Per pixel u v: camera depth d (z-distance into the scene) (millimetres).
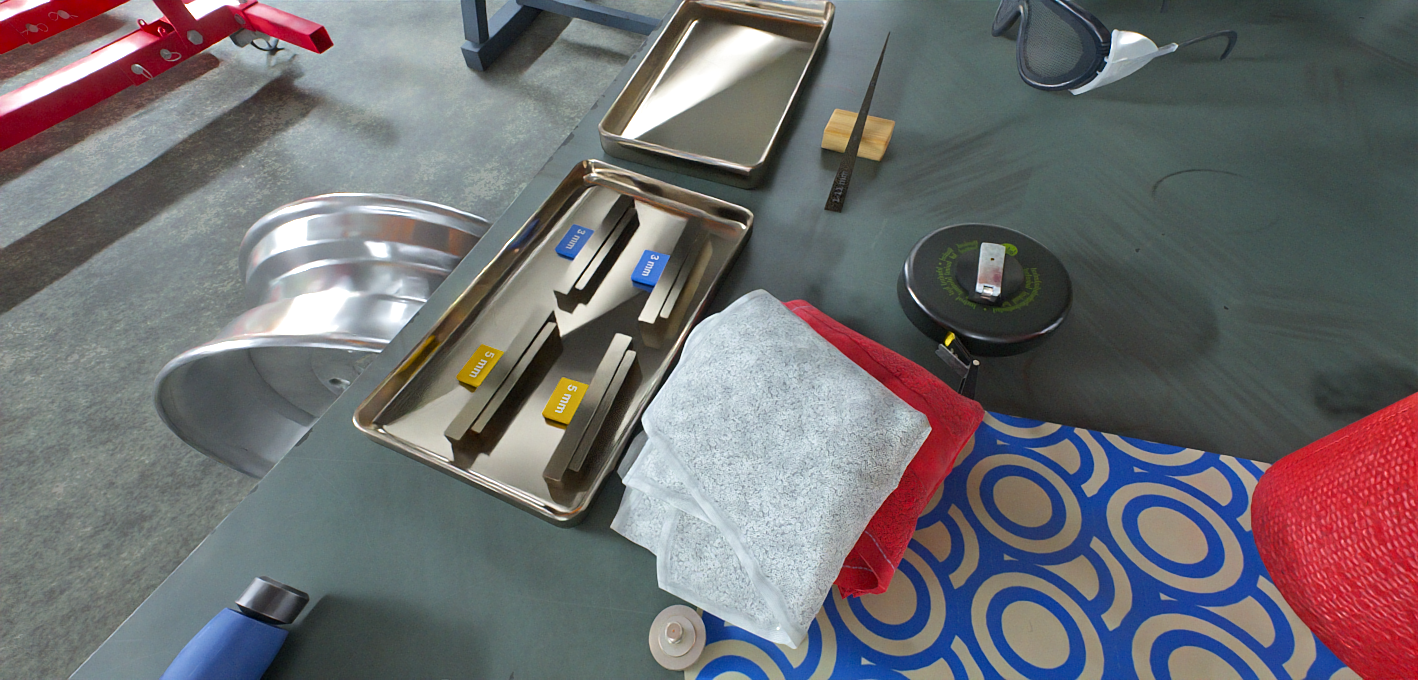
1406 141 524
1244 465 379
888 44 631
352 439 401
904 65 612
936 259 442
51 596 977
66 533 1027
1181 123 549
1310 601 328
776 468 317
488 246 492
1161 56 599
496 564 355
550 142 1540
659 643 326
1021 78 593
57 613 964
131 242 1359
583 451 376
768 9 655
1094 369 419
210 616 347
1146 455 382
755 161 538
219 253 1342
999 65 605
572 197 515
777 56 622
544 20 1832
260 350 795
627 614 338
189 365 704
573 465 371
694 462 333
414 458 381
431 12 1850
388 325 675
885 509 329
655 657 323
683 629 322
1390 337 428
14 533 1030
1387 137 528
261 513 376
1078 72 551
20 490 1068
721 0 665
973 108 572
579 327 443
